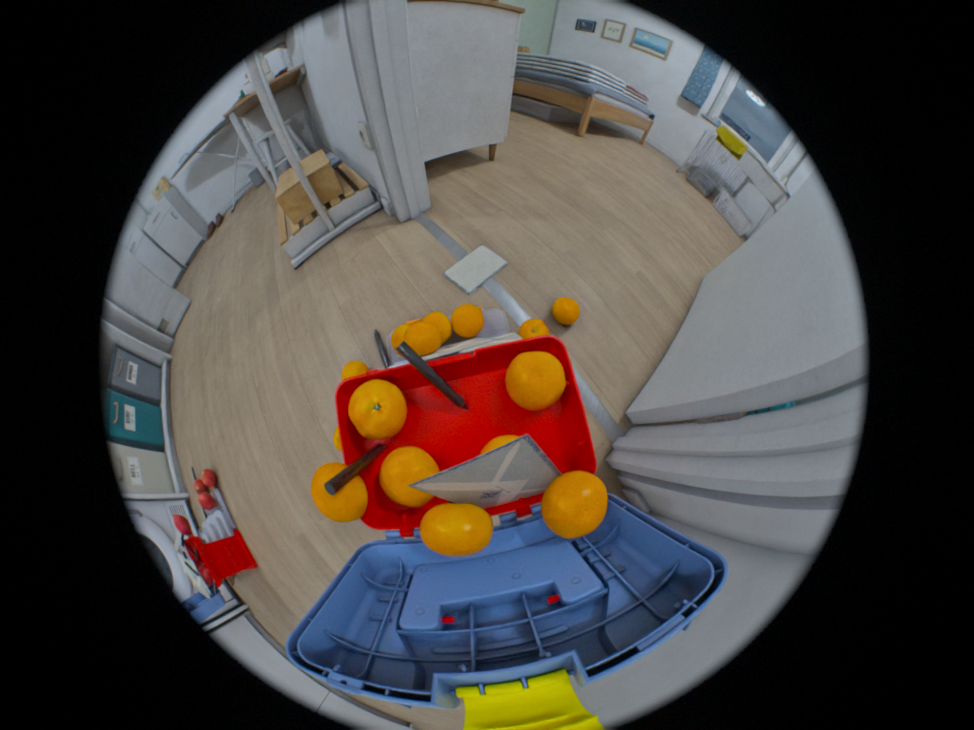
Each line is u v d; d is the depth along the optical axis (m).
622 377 0.476
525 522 0.190
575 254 0.570
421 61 0.182
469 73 0.273
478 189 0.640
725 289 0.357
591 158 0.823
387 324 0.487
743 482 0.099
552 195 0.653
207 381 0.404
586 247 0.582
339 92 0.192
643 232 0.642
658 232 0.659
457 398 0.240
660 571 0.079
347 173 0.532
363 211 0.564
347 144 0.451
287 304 0.497
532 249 0.564
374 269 0.530
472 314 0.414
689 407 0.260
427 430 0.247
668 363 0.434
